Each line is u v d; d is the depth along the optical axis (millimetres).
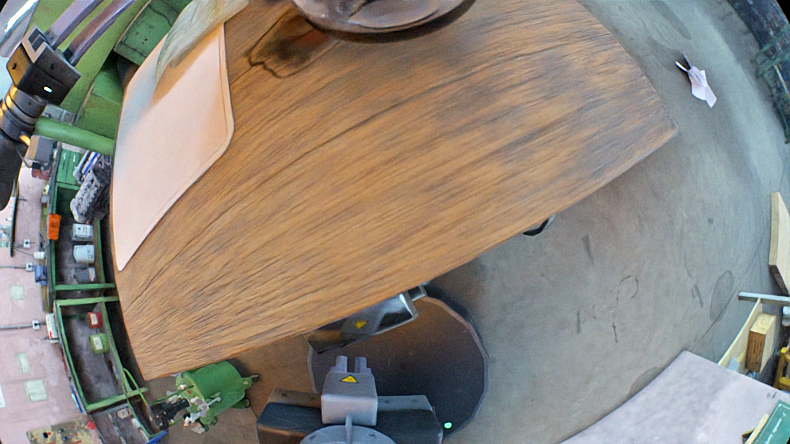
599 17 819
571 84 91
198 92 142
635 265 756
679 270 681
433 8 73
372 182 107
